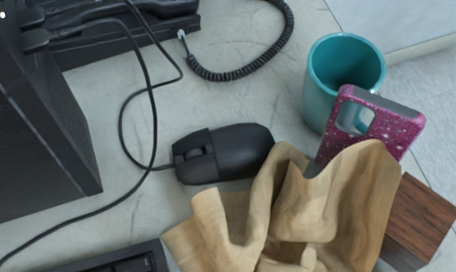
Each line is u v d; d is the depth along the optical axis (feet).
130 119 1.849
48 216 1.684
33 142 1.285
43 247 1.635
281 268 1.357
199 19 1.963
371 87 1.697
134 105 1.876
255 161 1.672
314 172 1.747
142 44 1.962
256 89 1.901
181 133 1.821
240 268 1.329
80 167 1.493
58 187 1.559
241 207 1.669
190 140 1.714
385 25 4.197
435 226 1.438
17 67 1.016
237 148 1.663
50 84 1.304
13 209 1.587
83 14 1.777
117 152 1.790
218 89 1.903
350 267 1.586
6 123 1.171
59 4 1.790
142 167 1.737
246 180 1.737
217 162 1.665
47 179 1.488
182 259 1.604
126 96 1.894
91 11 1.785
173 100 1.884
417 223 1.443
